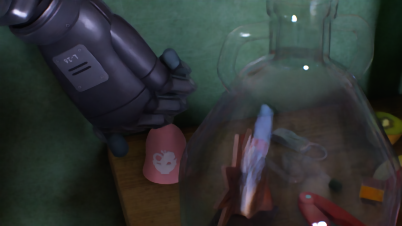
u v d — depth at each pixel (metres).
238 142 0.634
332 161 0.789
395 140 0.790
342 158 0.795
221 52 0.839
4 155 0.824
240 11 0.817
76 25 0.473
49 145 0.835
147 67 0.502
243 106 0.889
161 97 0.540
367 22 0.878
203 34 0.819
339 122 0.879
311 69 0.890
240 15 0.820
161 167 0.745
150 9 0.782
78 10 0.467
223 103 0.878
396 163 0.704
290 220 0.684
